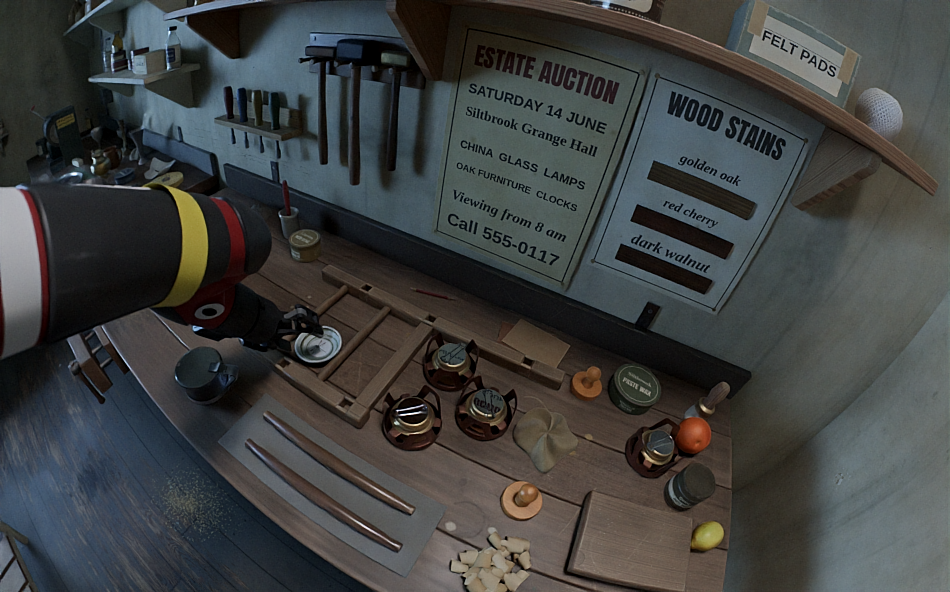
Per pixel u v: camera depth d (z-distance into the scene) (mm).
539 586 410
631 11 367
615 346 793
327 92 770
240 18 739
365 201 904
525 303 835
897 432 404
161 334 612
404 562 412
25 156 1119
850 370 565
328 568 954
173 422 482
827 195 392
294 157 929
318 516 438
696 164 543
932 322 395
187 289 223
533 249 772
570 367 758
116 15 909
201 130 1066
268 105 785
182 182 1075
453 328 753
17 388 880
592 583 416
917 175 231
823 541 457
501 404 599
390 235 899
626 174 607
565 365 761
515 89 606
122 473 924
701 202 571
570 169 646
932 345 380
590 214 677
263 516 1035
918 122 294
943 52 197
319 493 449
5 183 1008
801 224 502
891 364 498
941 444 267
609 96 548
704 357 709
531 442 591
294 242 856
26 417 816
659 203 607
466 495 516
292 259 882
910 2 198
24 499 540
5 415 732
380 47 643
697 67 463
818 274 524
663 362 760
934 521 197
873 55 296
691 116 506
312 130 851
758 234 548
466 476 542
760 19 283
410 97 699
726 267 607
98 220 132
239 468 463
